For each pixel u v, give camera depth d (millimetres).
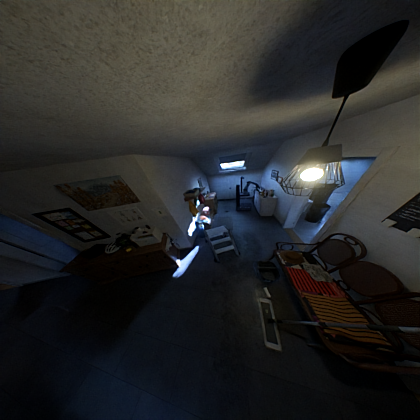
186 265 1949
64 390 940
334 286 1060
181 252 2265
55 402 893
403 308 687
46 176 1070
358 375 818
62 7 127
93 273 1590
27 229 1858
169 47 186
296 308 1213
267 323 1123
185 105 369
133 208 1465
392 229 775
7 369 1100
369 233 910
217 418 751
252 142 1620
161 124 492
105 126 430
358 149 937
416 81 456
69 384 964
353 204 1012
